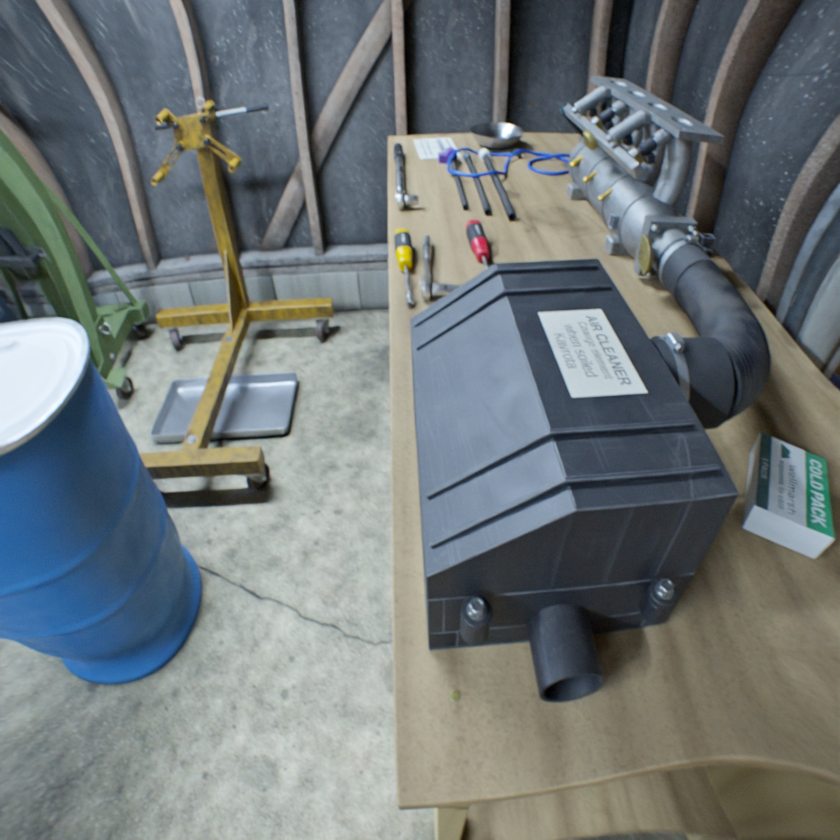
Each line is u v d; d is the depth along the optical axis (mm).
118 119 1788
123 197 2042
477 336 462
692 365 406
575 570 341
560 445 336
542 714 365
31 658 1224
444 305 523
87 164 1928
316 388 2004
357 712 1160
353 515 1564
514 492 332
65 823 1007
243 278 2078
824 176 904
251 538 1511
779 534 449
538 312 453
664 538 326
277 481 1667
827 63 1006
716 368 406
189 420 1879
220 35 1695
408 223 990
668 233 744
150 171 1990
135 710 1127
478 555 322
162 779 1025
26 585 862
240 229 2209
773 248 1024
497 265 517
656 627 409
